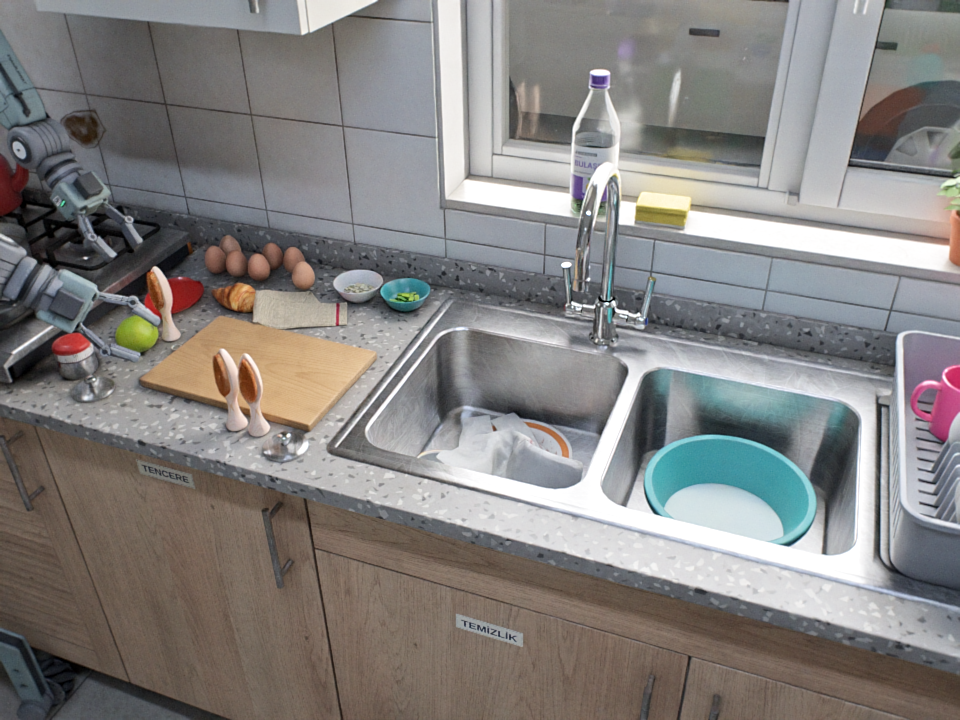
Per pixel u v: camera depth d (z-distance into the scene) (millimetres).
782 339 1550
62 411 1424
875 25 1350
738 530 1400
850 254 1460
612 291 1520
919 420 1387
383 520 1316
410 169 1649
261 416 1358
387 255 1760
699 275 1554
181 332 1619
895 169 1480
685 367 1504
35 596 1866
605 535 1182
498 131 1693
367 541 1356
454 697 1495
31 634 1952
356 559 1395
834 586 1105
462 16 1578
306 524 1388
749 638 1176
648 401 1529
